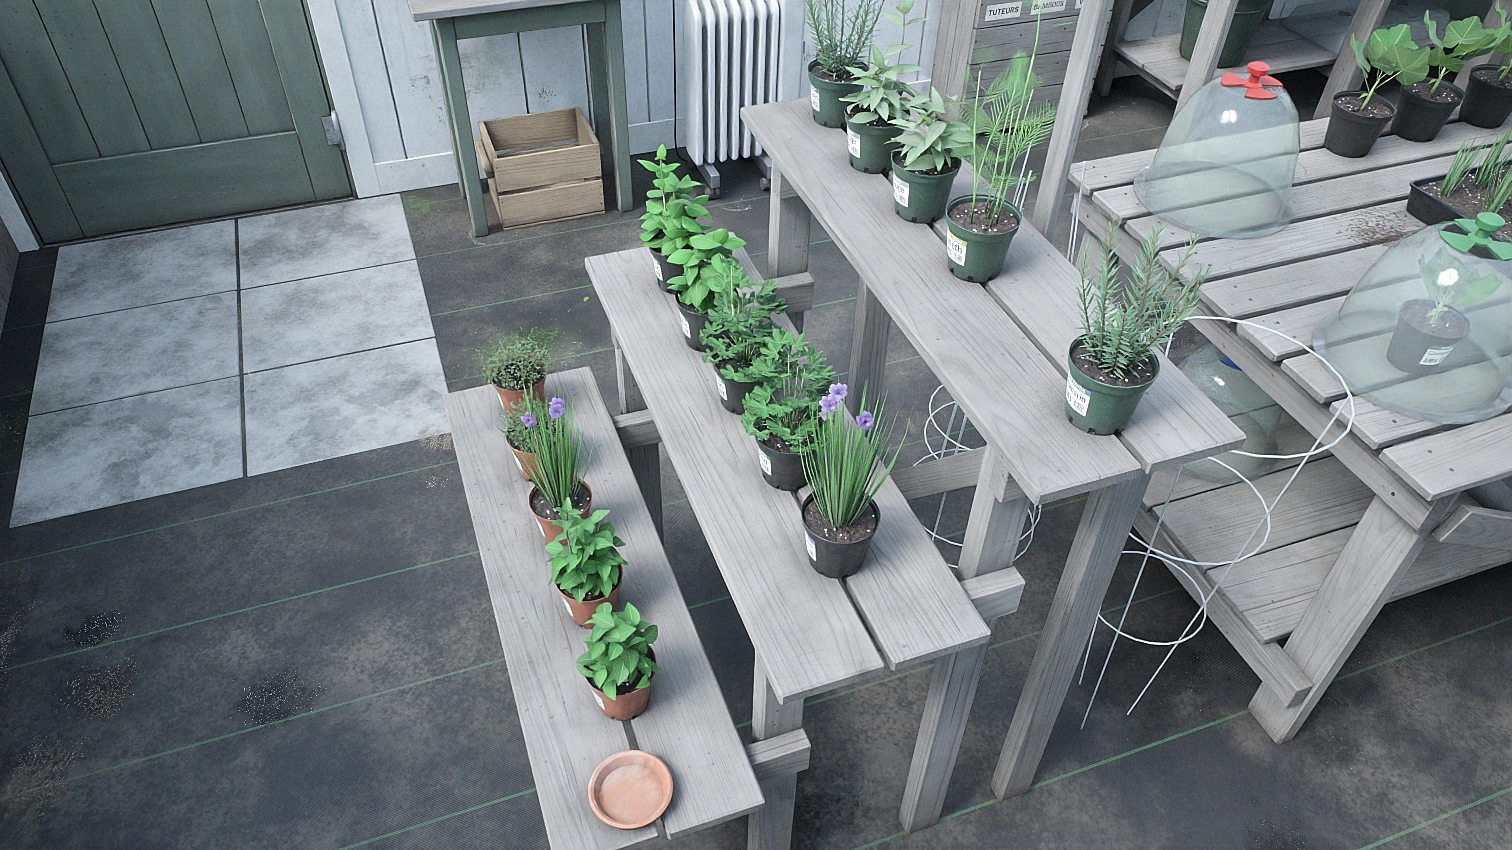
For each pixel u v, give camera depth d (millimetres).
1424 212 2000
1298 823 1931
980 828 1913
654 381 1656
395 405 2704
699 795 1414
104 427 2625
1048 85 3754
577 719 1494
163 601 2248
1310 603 1880
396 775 1968
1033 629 2235
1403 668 2180
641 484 2131
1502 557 2114
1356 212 2038
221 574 2303
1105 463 1197
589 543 1507
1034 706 1739
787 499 1478
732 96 3291
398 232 3280
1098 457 1204
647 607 1637
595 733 1478
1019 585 1406
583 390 2003
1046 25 3580
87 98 2981
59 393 2713
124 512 2428
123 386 2737
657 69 3494
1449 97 2207
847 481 1259
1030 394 1281
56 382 2743
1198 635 2231
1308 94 4092
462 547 2370
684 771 1439
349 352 2857
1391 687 2146
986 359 1328
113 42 2913
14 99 2909
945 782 1811
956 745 1731
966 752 2023
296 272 3117
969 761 2010
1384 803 1962
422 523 2419
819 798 1950
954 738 1711
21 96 2921
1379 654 2204
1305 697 1941
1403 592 2045
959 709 1651
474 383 2775
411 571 2318
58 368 2784
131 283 3063
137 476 2506
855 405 2197
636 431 1988
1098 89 4043
